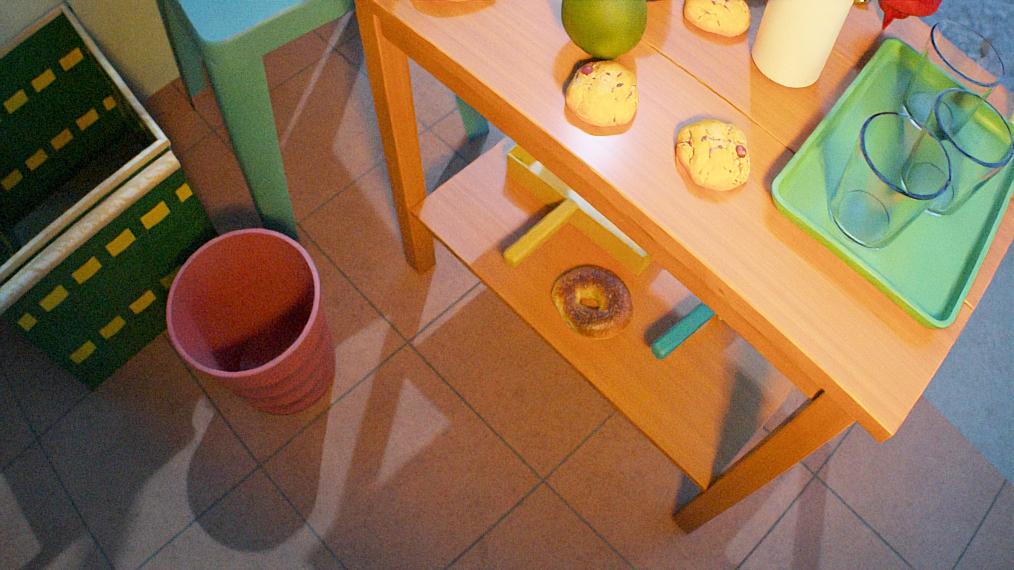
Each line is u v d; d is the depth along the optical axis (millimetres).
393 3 647
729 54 623
